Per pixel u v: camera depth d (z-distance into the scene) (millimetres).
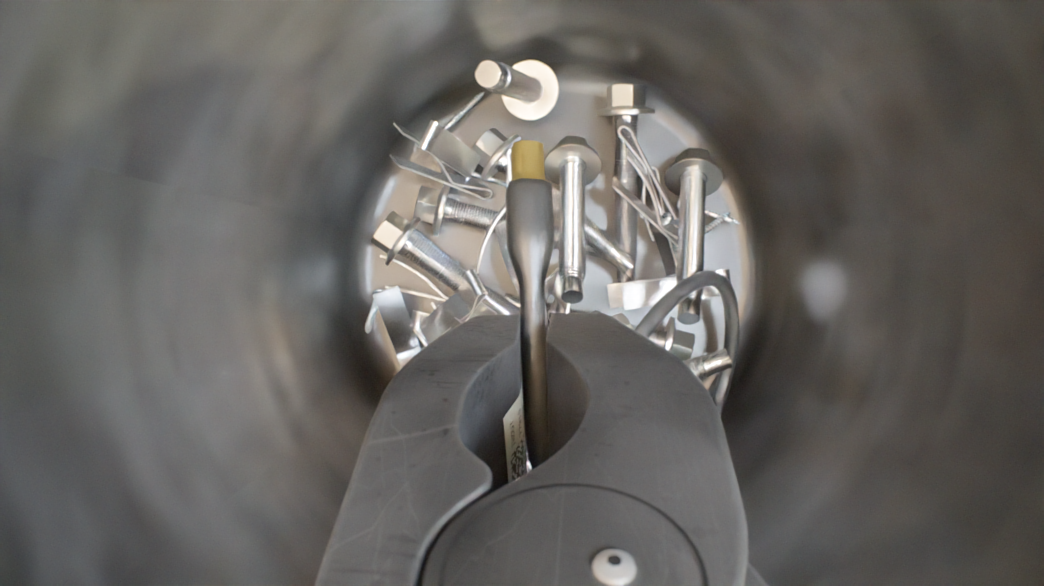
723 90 337
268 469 255
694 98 361
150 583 185
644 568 108
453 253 384
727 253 384
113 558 180
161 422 216
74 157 188
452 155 337
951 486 227
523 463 192
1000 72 212
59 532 170
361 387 355
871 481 257
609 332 182
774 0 267
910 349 265
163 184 224
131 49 194
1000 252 229
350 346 363
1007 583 195
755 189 368
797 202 337
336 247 359
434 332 367
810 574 248
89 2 176
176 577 193
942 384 246
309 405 302
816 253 329
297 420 288
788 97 305
